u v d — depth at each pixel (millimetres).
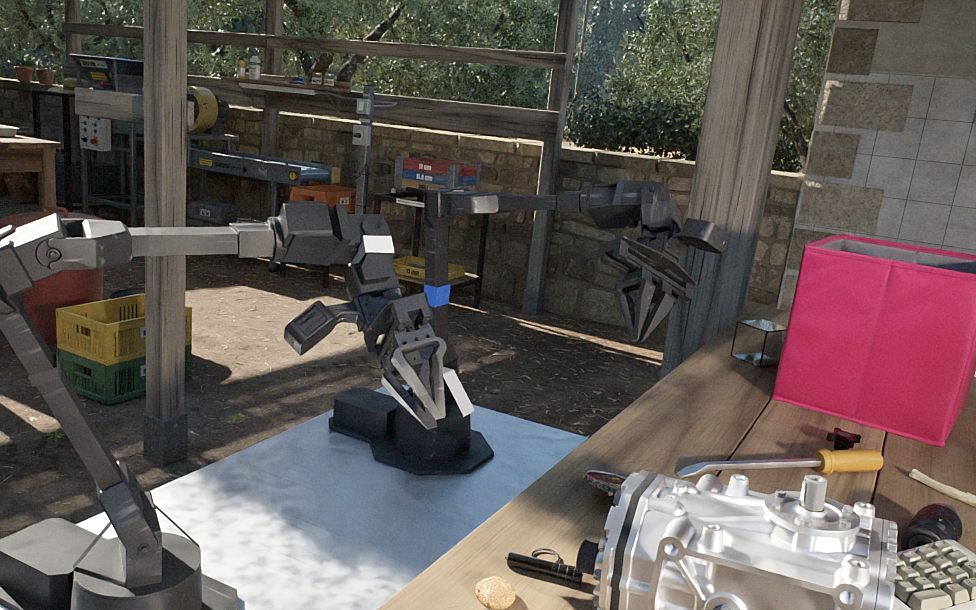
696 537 662
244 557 1012
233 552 1020
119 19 25422
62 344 3116
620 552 679
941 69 3851
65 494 2404
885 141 4021
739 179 2206
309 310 796
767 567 620
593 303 4966
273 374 3570
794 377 1384
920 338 1260
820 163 4180
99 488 790
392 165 5555
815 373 1363
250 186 6221
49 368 732
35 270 683
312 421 1445
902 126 3968
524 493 976
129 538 779
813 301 1345
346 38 16826
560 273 5064
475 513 1178
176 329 2563
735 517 672
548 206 1174
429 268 1295
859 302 1303
